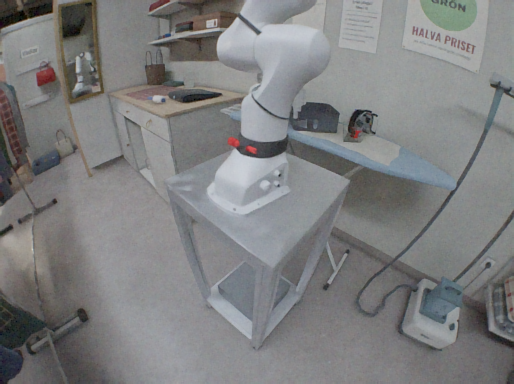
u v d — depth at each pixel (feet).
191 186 1.738
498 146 1.932
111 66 5.472
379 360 2.472
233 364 2.539
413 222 3.490
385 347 2.659
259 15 1.077
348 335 2.958
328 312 3.373
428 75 2.360
